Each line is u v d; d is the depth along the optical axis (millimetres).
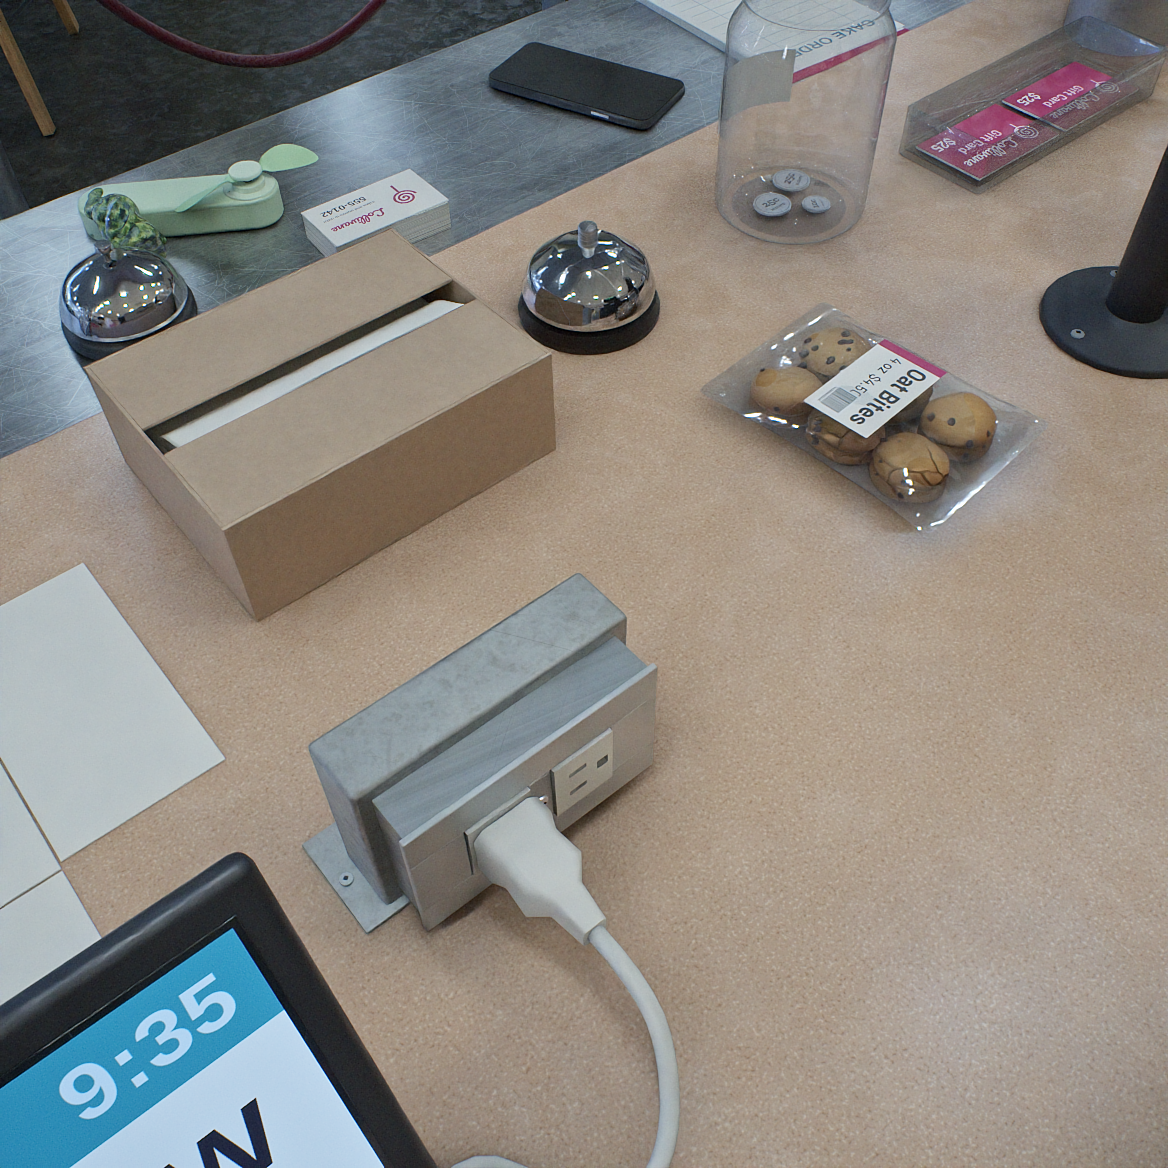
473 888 445
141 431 542
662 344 677
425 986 439
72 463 623
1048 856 468
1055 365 659
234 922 251
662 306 700
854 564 568
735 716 513
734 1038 425
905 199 768
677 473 610
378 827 416
